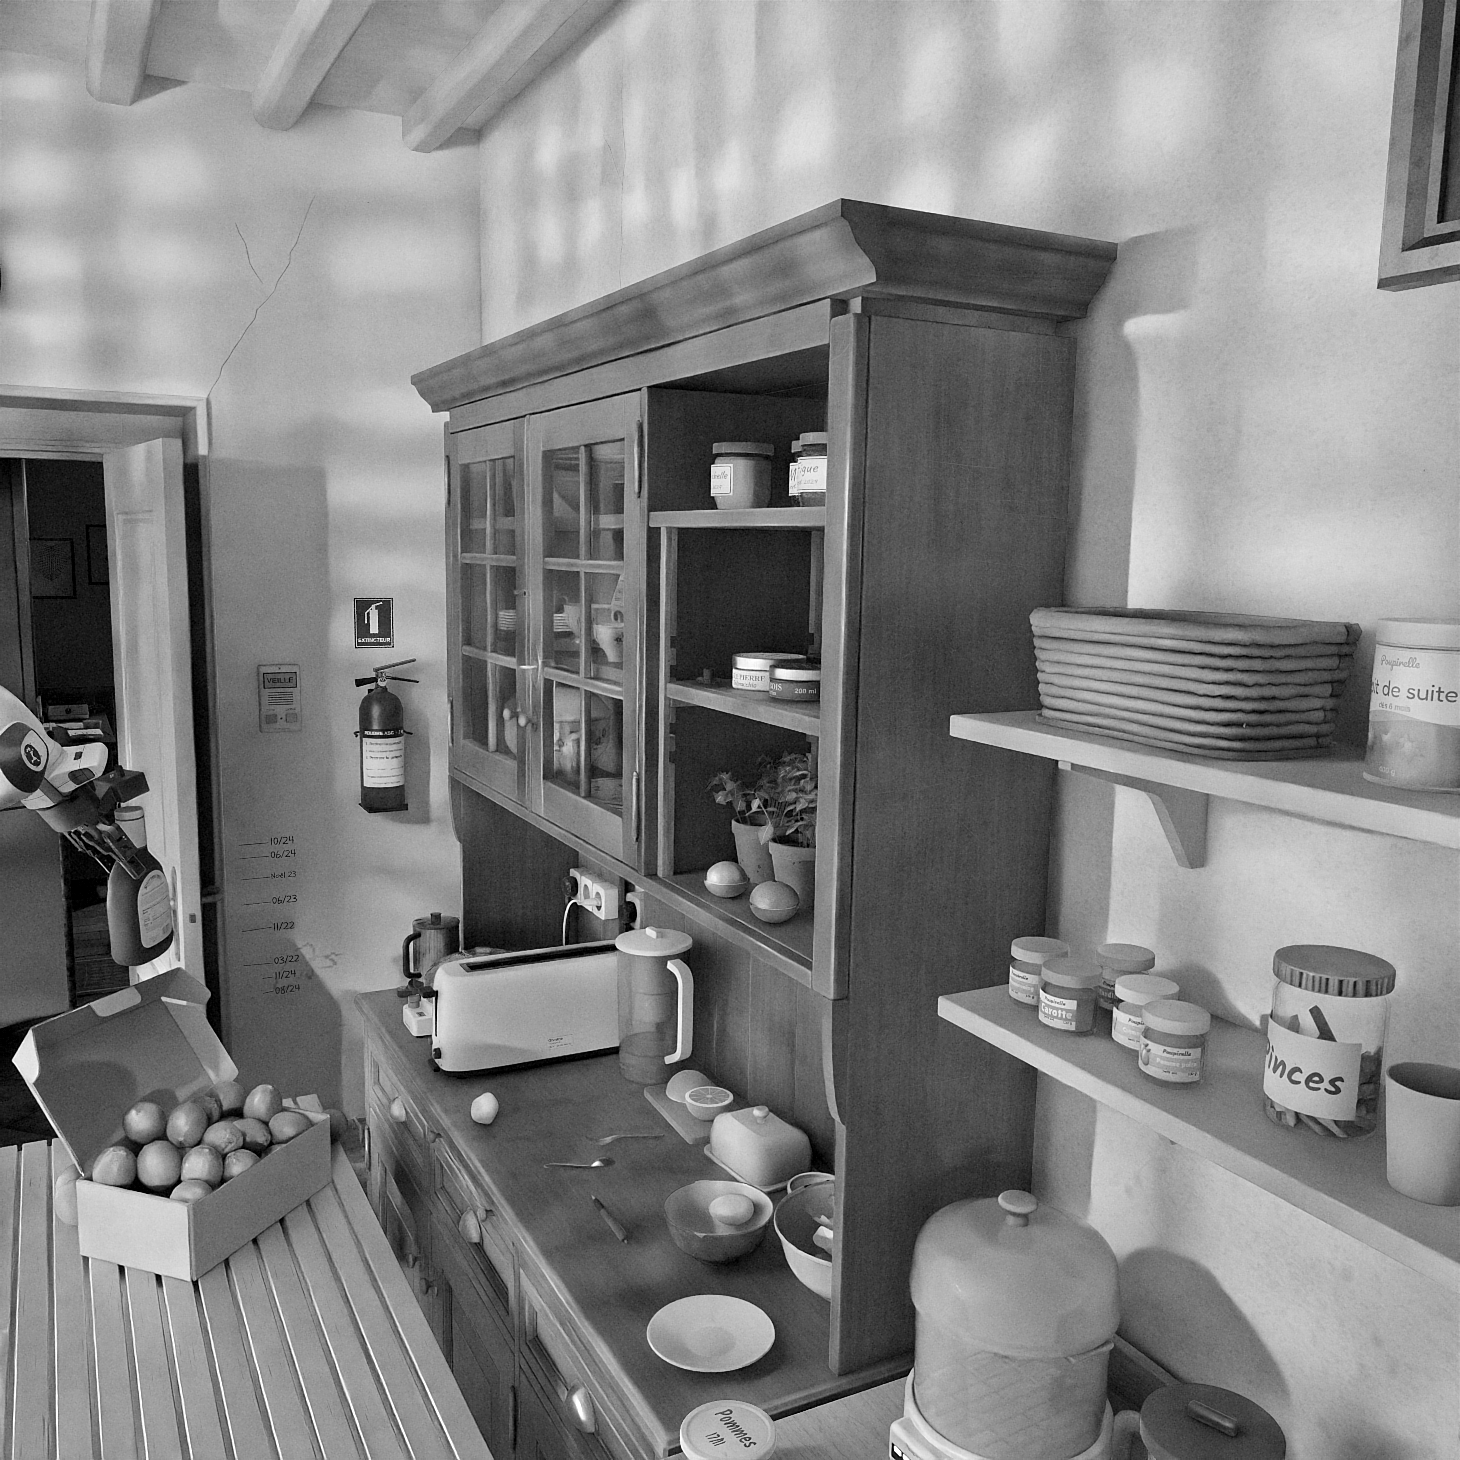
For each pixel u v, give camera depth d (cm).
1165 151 134.9
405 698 344.8
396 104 315.2
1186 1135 108.8
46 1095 191.9
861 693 136.9
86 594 753.2
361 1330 173.6
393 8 258.0
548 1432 175.3
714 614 183.7
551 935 285.4
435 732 349.8
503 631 271.0
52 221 293.1
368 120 321.0
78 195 294.8
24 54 286.4
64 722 713.1
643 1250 173.8
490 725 245.3
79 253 296.4
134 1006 211.8
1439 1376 114.8
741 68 212.1
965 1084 151.0
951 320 138.1
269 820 332.9
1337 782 98.7
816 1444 136.9
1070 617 122.4
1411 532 113.0
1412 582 113.2
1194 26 130.8
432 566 343.3
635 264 252.6
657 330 167.1
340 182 320.0
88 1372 163.4
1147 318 138.3
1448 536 110.1
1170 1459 111.8
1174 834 132.9
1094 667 120.5
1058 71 148.1
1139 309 139.2
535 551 216.8
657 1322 154.8
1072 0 145.6
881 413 133.3
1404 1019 116.0
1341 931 121.2
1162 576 138.3
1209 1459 110.9
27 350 294.3
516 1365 186.7
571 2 235.4
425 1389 161.9
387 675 341.7
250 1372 164.0
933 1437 129.9
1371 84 114.1
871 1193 146.7
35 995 471.1
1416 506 112.5
